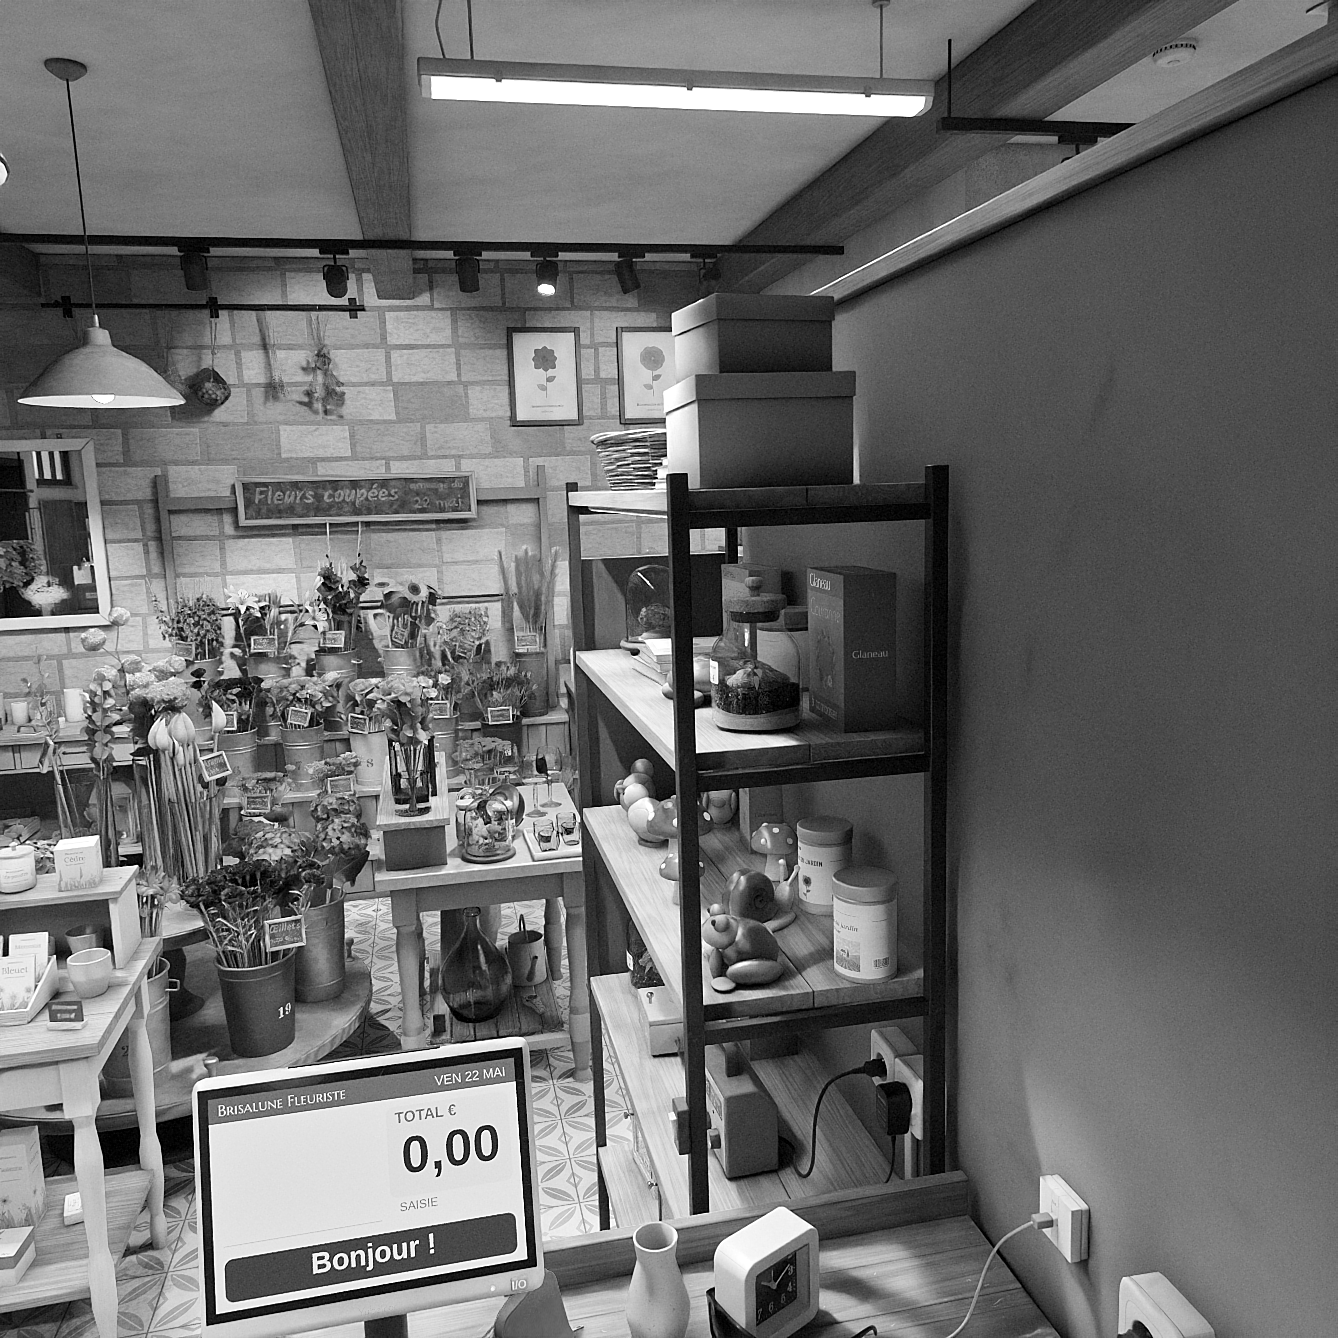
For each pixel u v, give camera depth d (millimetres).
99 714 3175
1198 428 929
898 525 1526
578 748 2240
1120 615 1049
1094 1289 1172
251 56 2994
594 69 2610
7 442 5300
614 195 4512
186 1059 3126
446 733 5441
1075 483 1108
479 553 5870
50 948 2592
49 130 3540
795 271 5411
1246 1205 935
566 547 5965
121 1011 2398
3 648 5457
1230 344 887
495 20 2811
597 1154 2371
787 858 1911
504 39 2930
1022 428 1198
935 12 2853
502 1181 1069
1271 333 845
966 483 1328
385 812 3341
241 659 5696
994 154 3981
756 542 2187
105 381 2995
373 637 5822
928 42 3046
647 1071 1928
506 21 2819
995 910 1326
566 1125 3271
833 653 1432
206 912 3069
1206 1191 984
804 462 1404
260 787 5190
